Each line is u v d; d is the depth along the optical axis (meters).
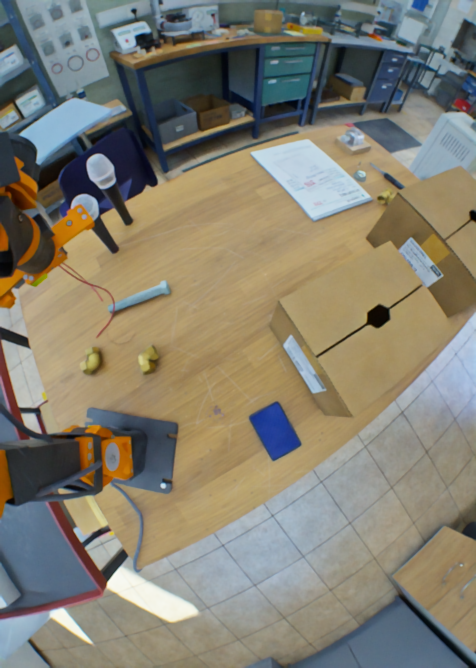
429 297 0.363
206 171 0.584
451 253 0.351
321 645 0.812
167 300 0.478
